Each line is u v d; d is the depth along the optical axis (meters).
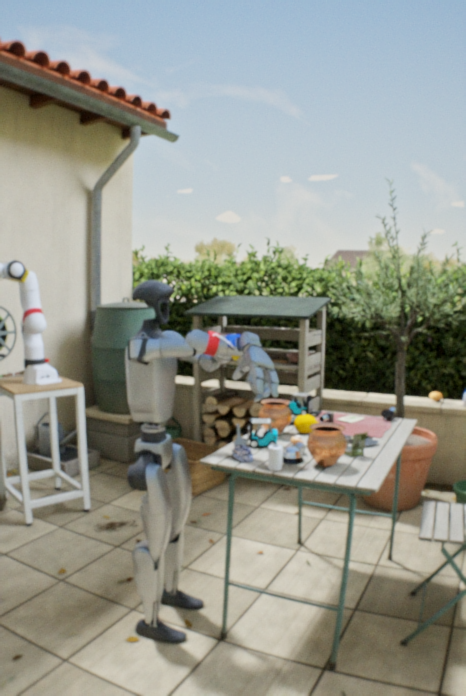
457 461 3.276
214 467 1.743
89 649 1.668
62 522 2.738
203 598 2.060
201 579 2.215
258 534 2.683
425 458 2.873
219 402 3.639
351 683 1.506
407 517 2.843
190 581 2.195
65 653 1.630
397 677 1.517
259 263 4.409
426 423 3.352
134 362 1.640
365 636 1.769
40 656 1.593
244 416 3.611
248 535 2.670
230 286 4.383
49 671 1.521
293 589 2.136
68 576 2.177
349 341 3.999
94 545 2.496
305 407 2.370
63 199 3.828
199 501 3.122
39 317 2.730
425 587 1.960
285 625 1.867
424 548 2.455
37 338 2.843
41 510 2.876
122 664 1.600
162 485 1.690
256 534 2.683
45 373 2.833
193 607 1.971
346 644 1.728
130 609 1.952
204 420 3.656
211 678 1.551
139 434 3.898
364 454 1.792
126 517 2.855
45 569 2.217
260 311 3.367
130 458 3.807
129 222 4.586
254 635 1.803
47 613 1.868
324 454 1.617
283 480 1.632
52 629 1.766
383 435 2.031
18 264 2.630
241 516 2.912
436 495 3.150
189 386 4.122
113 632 1.785
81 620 1.846
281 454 1.638
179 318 4.657
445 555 1.622
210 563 2.365
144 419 1.750
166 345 1.617
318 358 3.532
